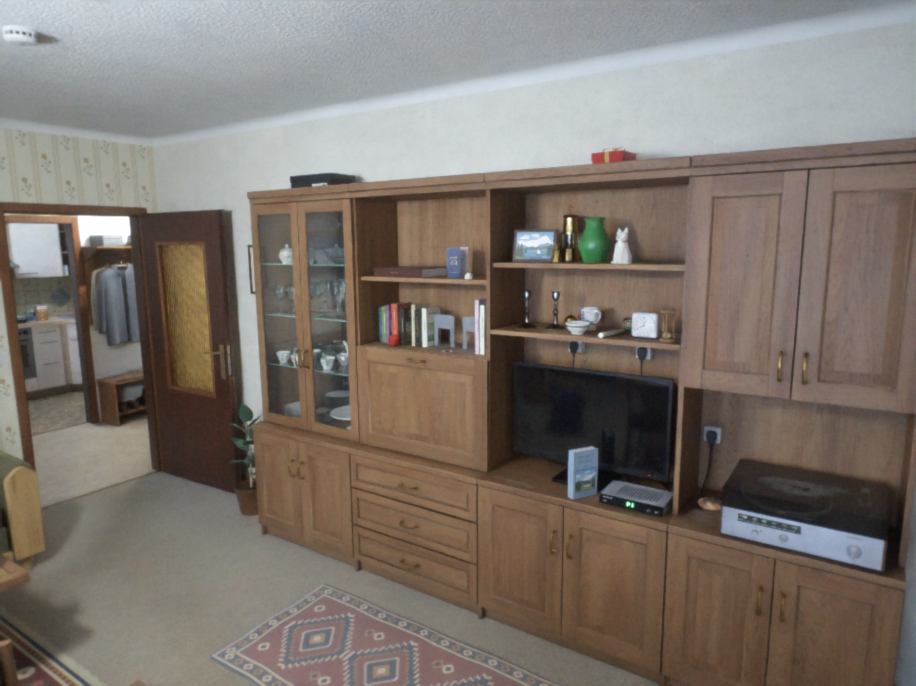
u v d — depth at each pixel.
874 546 1.999
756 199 2.119
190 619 2.995
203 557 3.586
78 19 2.174
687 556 2.341
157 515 4.147
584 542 2.583
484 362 2.825
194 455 4.656
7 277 3.943
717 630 2.316
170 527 3.969
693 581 2.345
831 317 2.042
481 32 2.351
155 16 2.152
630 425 2.630
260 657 2.702
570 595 2.650
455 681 2.547
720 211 2.185
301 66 2.780
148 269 4.630
